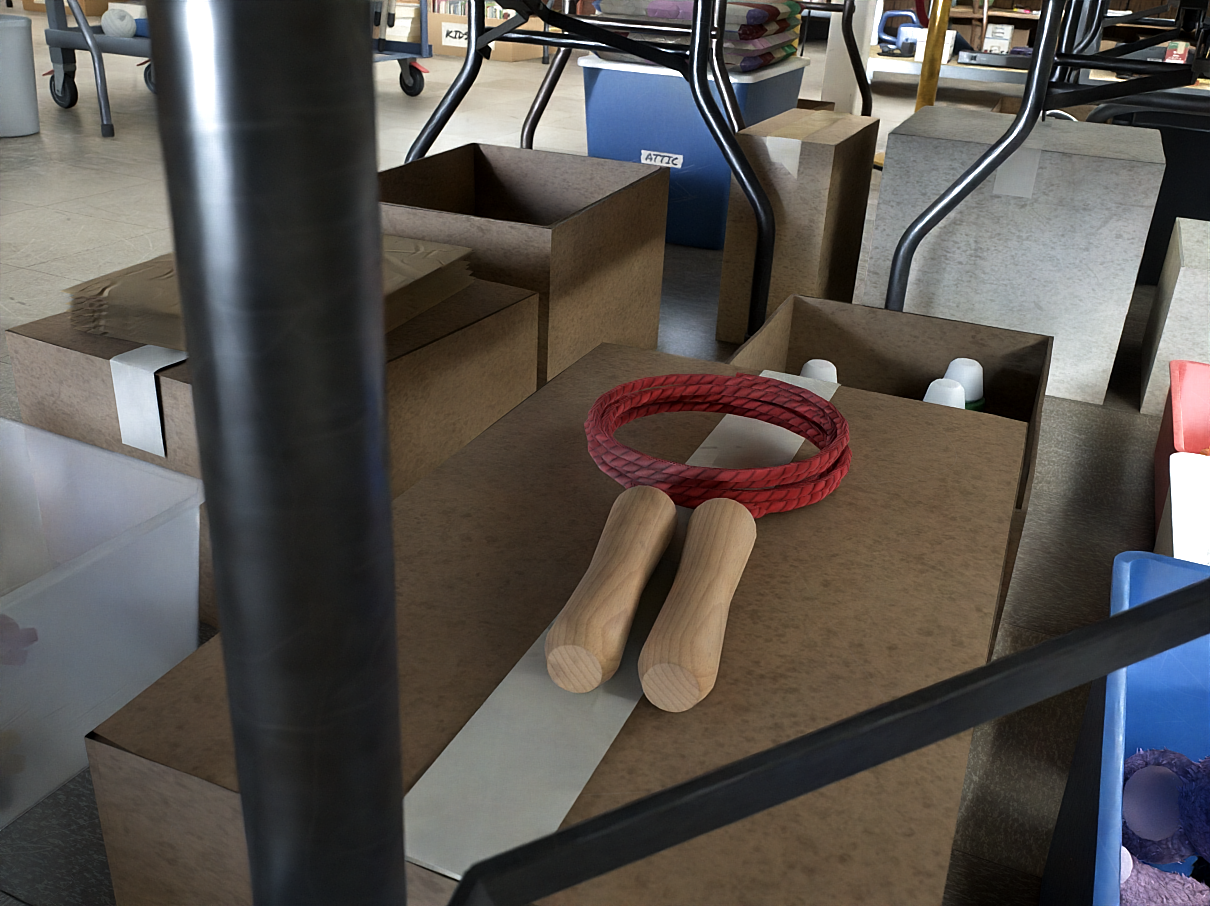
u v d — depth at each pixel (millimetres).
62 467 952
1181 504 920
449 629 425
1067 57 1685
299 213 123
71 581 983
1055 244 1443
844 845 334
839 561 486
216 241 123
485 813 336
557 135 3183
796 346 1218
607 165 1519
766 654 420
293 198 122
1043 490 1250
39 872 689
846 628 439
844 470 532
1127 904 546
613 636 385
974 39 5751
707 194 2074
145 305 874
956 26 5952
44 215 2100
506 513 510
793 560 485
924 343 1162
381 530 148
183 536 906
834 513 527
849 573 478
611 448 515
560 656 381
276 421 132
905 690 405
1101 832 431
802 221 1535
